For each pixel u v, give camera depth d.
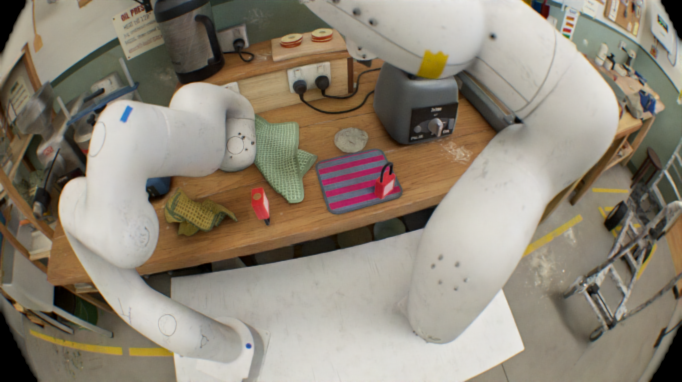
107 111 0.180
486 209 0.164
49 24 0.344
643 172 1.375
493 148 0.211
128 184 0.194
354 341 0.526
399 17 0.146
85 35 0.483
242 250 0.525
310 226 0.539
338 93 0.792
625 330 0.870
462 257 0.164
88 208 0.175
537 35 0.131
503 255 0.155
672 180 1.069
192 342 0.292
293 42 0.685
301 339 0.530
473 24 0.141
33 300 0.493
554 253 1.332
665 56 0.754
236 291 0.596
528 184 0.174
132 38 0.588
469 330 0.520
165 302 0.318
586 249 1.310
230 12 0.665
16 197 0.346
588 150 0.136
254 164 0.642
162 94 0.782
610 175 1.681
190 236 0.525
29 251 0.527
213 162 0.328
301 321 0.556
